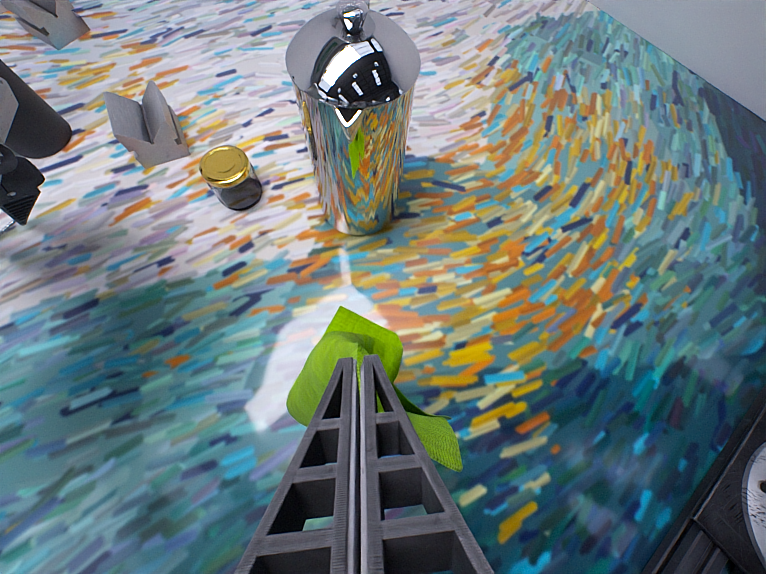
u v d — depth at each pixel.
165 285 0.390
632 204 0.474
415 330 0.389
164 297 0.385
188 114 0.481
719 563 0.300
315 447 0.071
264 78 0.515
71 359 0.355
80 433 0.331
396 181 0.354
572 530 0.328
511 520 0.328
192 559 0.302
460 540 0.051
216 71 0.514
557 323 0.403
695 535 0.309
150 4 0.559
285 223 0.428
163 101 0.430
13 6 0.466
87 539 0.302
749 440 0.334
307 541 0.053
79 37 0.522
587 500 0.338
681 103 0.554
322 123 0.260
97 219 0.414
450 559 0.058
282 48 0.541
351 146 0.275
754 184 0.501
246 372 0.361
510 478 0.341
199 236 0.414
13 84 0.377
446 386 0.369
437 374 0.373
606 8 0.624
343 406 0.077
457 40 0.574
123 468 0.323
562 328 0.402
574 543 0.324
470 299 0.407
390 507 0.069
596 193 0.477
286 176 0.454
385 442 0.076
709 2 0.520
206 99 0.493
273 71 0.522
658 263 0.442
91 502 0.312
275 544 0.053
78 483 0.316
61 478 0.317
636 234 0.456
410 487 0.066
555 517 0.331
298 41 0.241
